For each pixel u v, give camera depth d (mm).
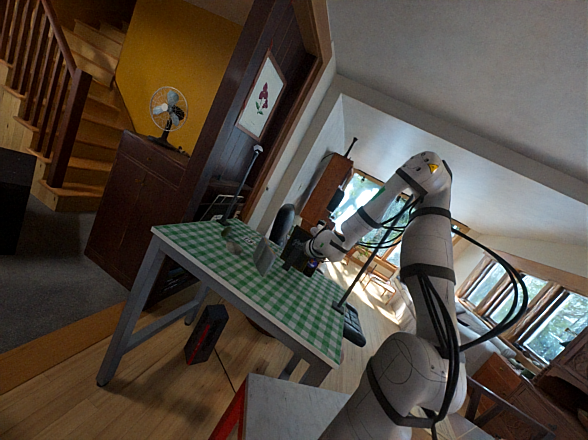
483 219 3630
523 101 1334
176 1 2427
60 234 1683
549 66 1068
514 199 2386
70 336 1118
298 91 1765
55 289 1294
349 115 2607
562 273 2580
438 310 358
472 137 1912
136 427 944
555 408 1719
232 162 1640
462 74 1383
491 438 916
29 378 913
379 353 352
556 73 1081
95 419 905
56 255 1501
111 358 958
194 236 912
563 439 1599
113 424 918
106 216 1525
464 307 3773
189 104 2501
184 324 1519
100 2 2946
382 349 349
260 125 1692
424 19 1176
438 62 1393
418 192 494
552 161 1710
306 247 789
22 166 1388
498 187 2312
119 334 932
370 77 1929
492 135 1796
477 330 2917
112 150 2467
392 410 291
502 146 1862
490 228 3866
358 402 342
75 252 1602
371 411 317
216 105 1167
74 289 1351
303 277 1094
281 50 1447
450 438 782
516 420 1924
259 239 1264
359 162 4426
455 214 4209
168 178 1356
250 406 428
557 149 1561
